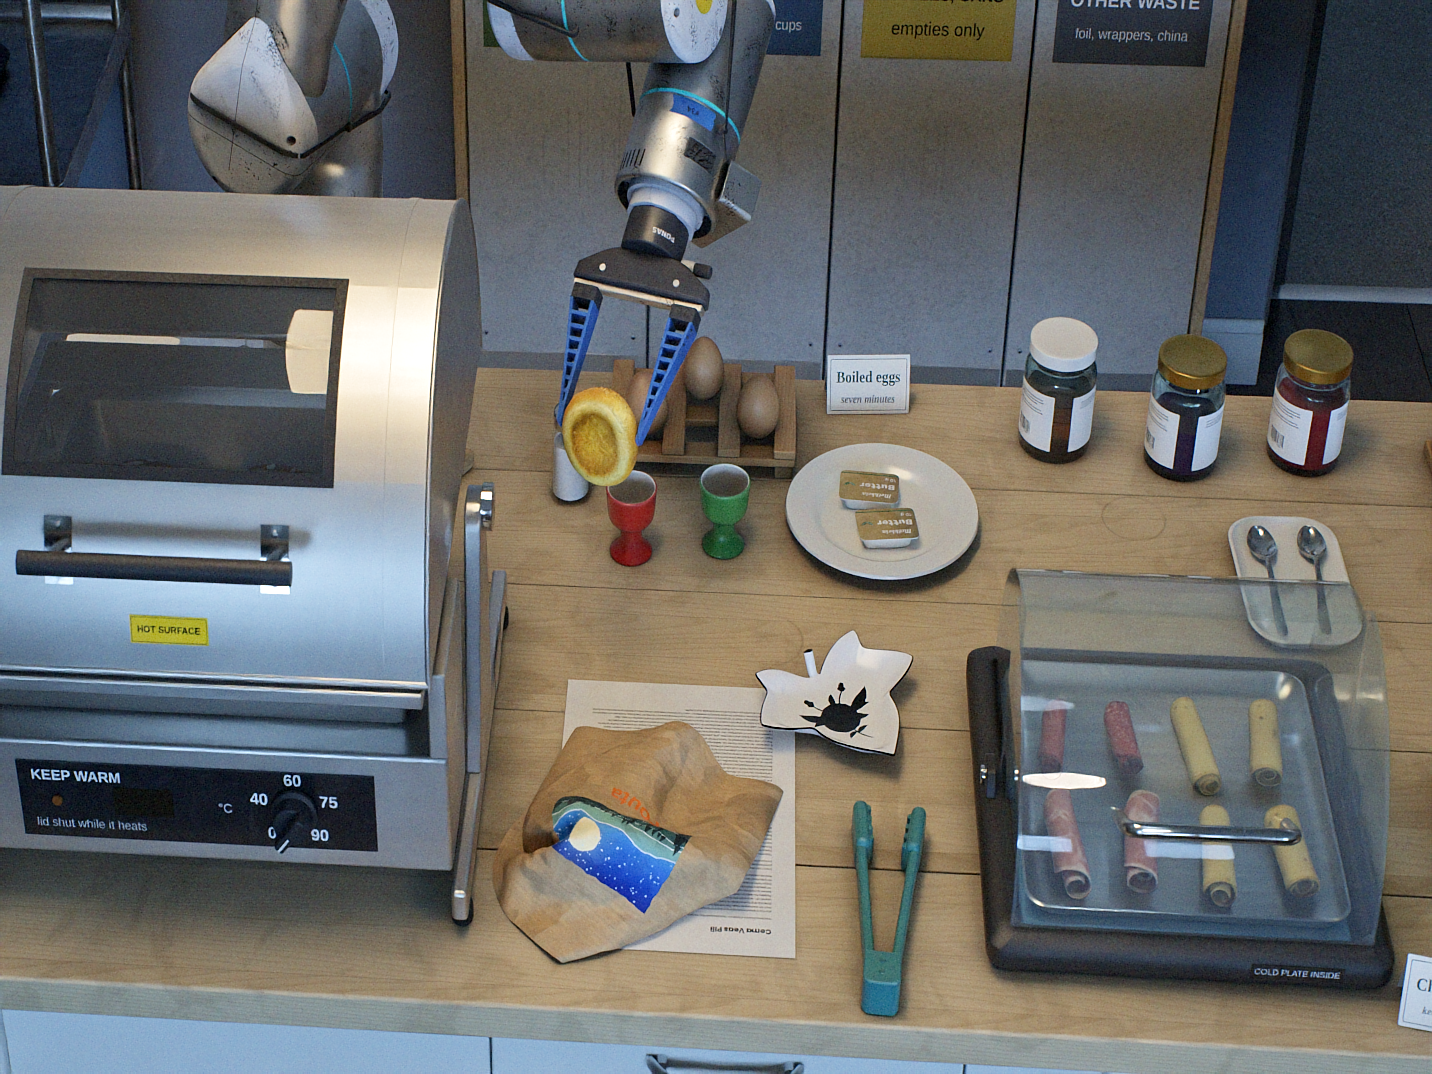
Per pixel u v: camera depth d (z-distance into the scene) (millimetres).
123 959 2137
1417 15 4979
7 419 1979
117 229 2055
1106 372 3804
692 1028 2089
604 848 2130
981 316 3774
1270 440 2584
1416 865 2188
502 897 2173
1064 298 3748
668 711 2341
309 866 2210
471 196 3745
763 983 2106
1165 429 2547
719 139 2304
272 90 2232
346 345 1978
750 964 2121
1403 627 2407
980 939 2136
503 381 2712
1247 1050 2051
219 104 2262
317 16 2213
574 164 3705
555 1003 2095
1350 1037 2054
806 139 3654
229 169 2292
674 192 2294
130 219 2066
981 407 2665
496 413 2672
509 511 2555
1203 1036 2058
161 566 1924
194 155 4090
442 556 2059
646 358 3872
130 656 2005
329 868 2208
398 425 1959
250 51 2224
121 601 1987
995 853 2152
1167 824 2006
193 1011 2127
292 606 1976
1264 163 3943
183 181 4115
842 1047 2086
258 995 2111
